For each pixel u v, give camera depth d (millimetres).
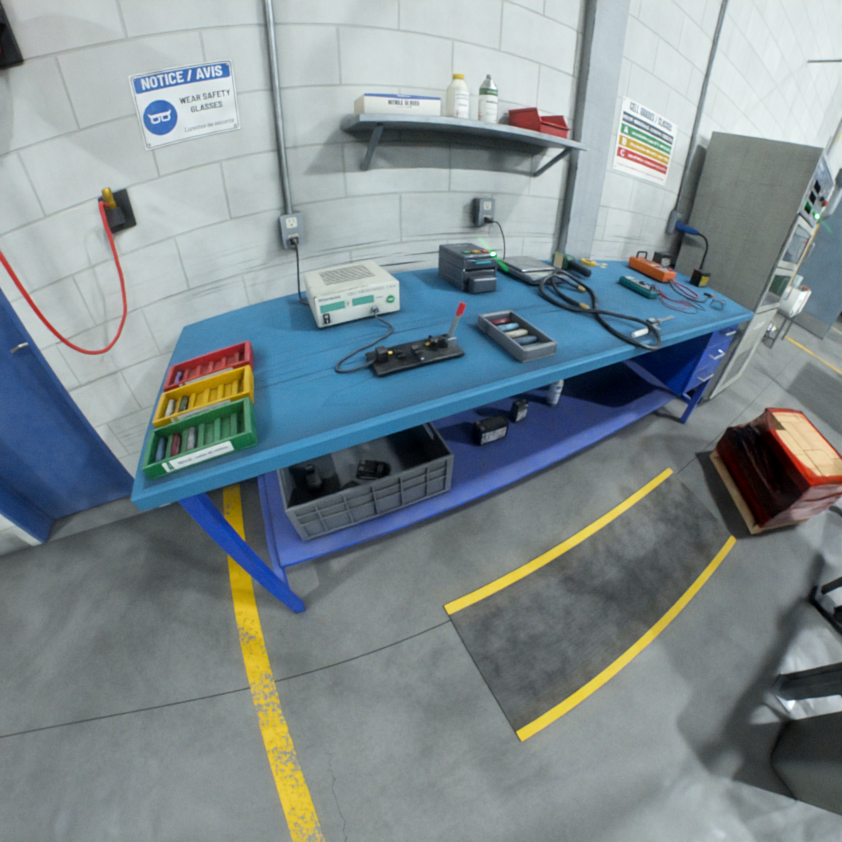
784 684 666
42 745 482
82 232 594
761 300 1364
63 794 406
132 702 694
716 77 981
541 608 1110
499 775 664
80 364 809
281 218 873
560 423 1595
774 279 1652
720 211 1386
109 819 404
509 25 672
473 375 680
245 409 548
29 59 274
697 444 1743
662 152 1251
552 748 715
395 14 571
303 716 796
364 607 1127
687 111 1102
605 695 827
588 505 1462
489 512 1456
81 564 1051
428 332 813
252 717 763
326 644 1006
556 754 697
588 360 744
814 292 3688
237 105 606
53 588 924
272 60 547
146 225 698
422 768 690
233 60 514
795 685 616
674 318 1011
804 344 3410
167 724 674
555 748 713
